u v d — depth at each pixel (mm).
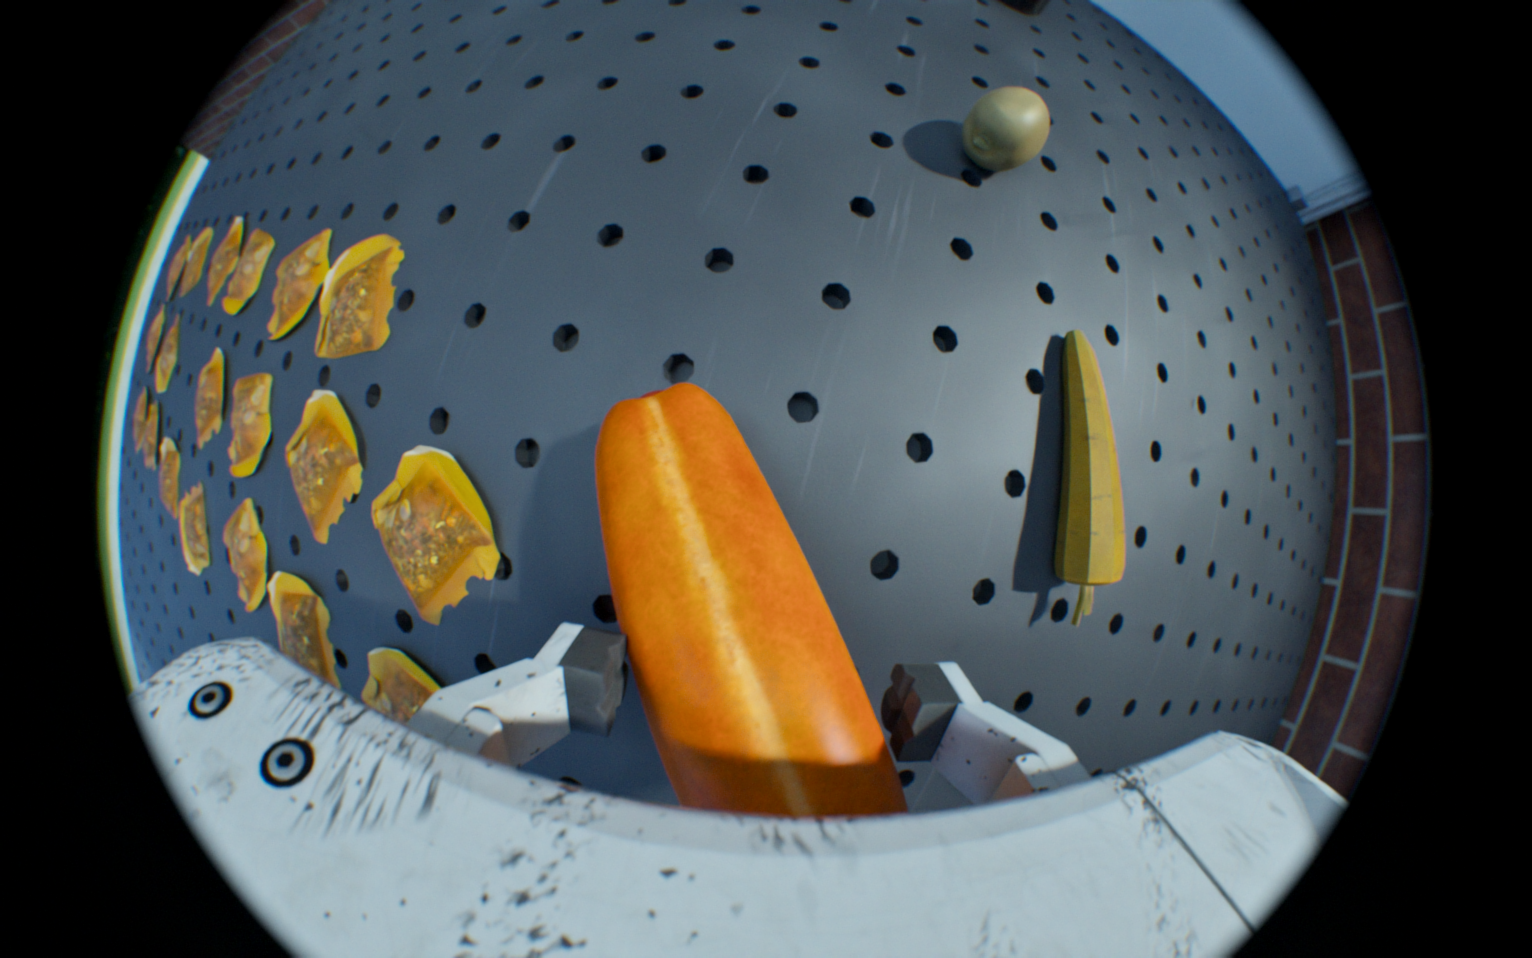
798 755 67
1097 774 174
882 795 65
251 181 136
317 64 137
